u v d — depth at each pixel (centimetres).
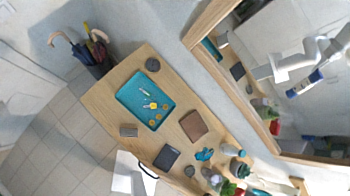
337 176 26.3
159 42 52.7
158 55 56.9
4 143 74.4
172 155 52.7
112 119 47.9
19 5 32.6
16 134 87.5
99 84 47.9
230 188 48.3
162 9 37.4
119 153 128.9
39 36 55.3
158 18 41.9
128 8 48.7
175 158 53.0
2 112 53.0
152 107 52.5
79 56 78.6
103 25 84.6
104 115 47.1
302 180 42.7
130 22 56.3
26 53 54.2
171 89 56.7
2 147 72.1
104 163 123.4
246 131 54.0
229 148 54.5
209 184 54.5
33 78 72.6
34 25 47.4
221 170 59.1
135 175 118.0
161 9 37.6
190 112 58.0
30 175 92.1
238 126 56.0
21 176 87.3
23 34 44.6
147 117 51.9
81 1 62.7
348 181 22.8
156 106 53.1
